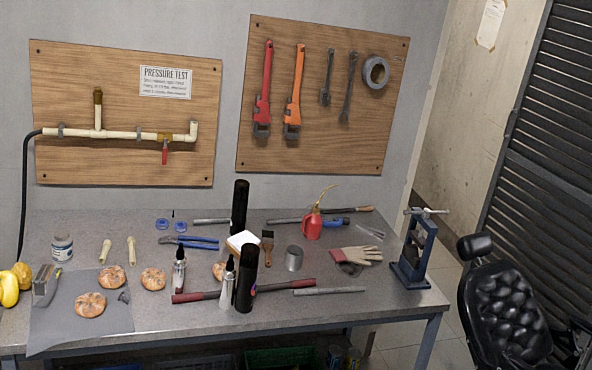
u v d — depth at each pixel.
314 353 2.301
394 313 1.746
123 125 1.815
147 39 1.748
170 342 1.493
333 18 1.945
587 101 2.662
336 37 1.961
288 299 1.674
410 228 1.905
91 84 1.724
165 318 1.490
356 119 2.140
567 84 2.766
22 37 1.618
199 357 2.132
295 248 1.857
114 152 1.843
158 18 1.733
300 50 1.933
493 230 3.499
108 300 1.508
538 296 2.991
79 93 1.722
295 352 2.303
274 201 2.186
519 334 2.085
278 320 1.579
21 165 1.773
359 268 1.913
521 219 3.061
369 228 2.169
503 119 3.420
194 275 1.689
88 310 1.422
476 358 1.978
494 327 2.035
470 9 3.761
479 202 3.640
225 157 2.025
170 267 1.701
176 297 1.543
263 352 2.245
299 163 2.131
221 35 1.828
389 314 1.739
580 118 2.715
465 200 3.790
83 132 1.725
